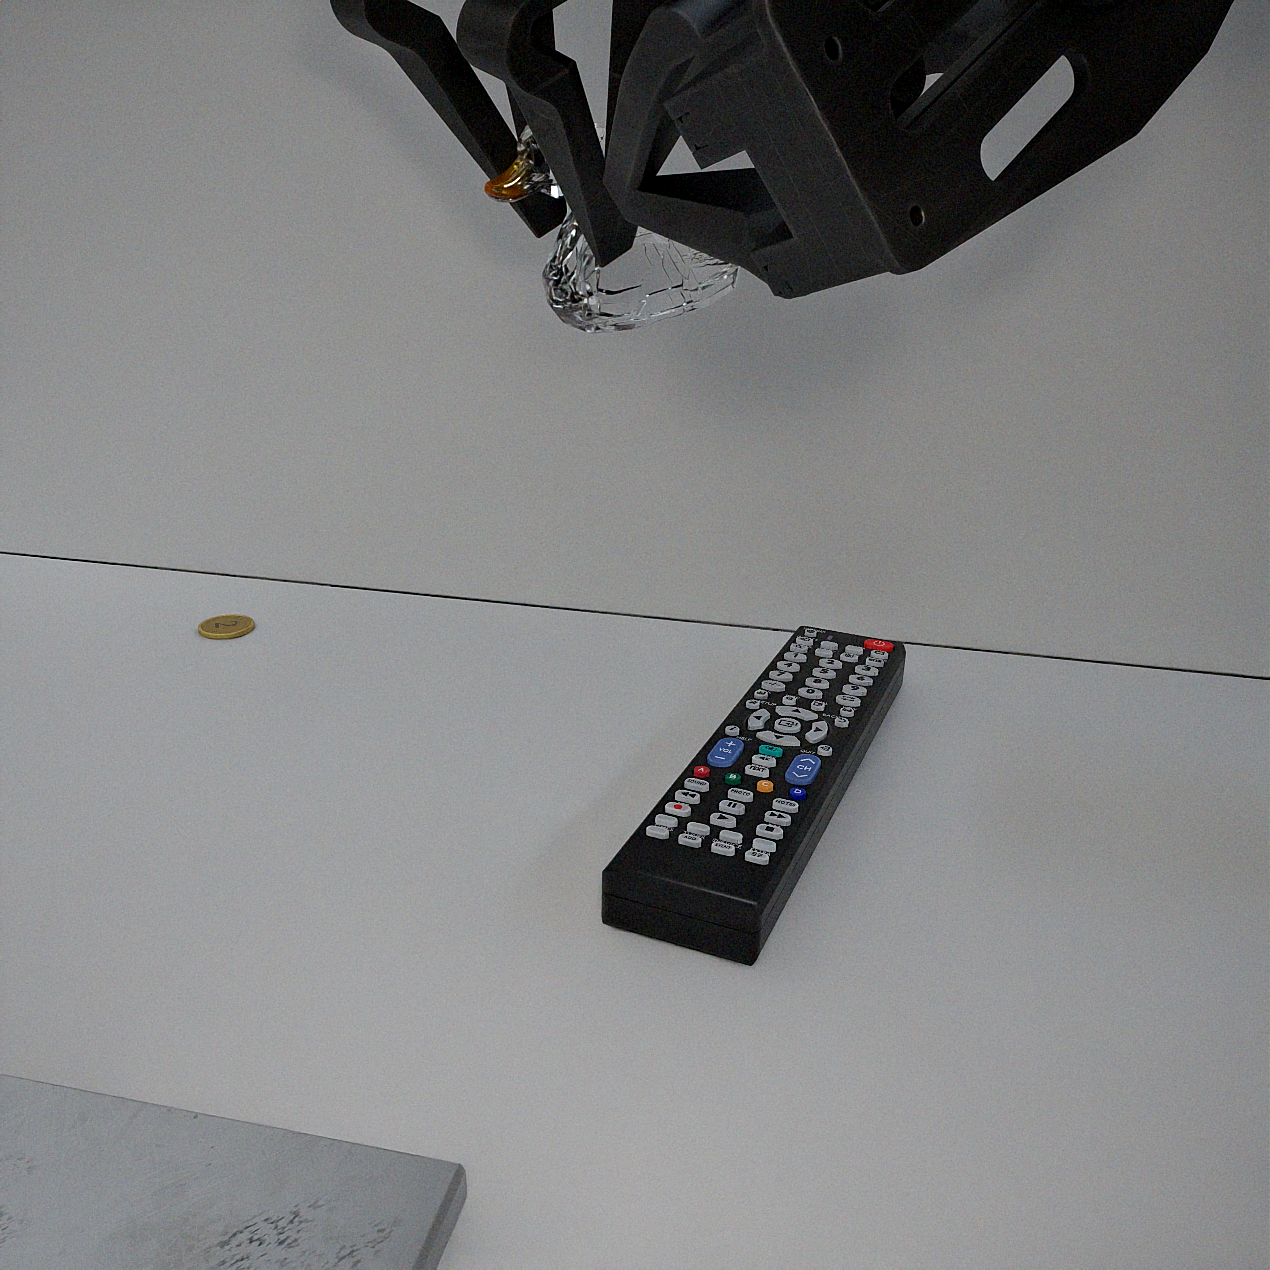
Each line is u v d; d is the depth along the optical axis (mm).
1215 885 369
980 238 468
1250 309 457
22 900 351
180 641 527
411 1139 271
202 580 597
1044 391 485
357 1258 230
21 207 550
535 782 419
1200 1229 252
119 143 528
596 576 560
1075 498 499
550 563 563
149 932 338
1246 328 460
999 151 455
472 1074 290
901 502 515
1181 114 437
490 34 236
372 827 390
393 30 279
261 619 551
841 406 505
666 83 203
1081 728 465
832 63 152
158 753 433
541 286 513
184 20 501
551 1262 242
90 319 565
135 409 579
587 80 476
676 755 439
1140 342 470
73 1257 229
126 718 458
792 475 521
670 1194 258
